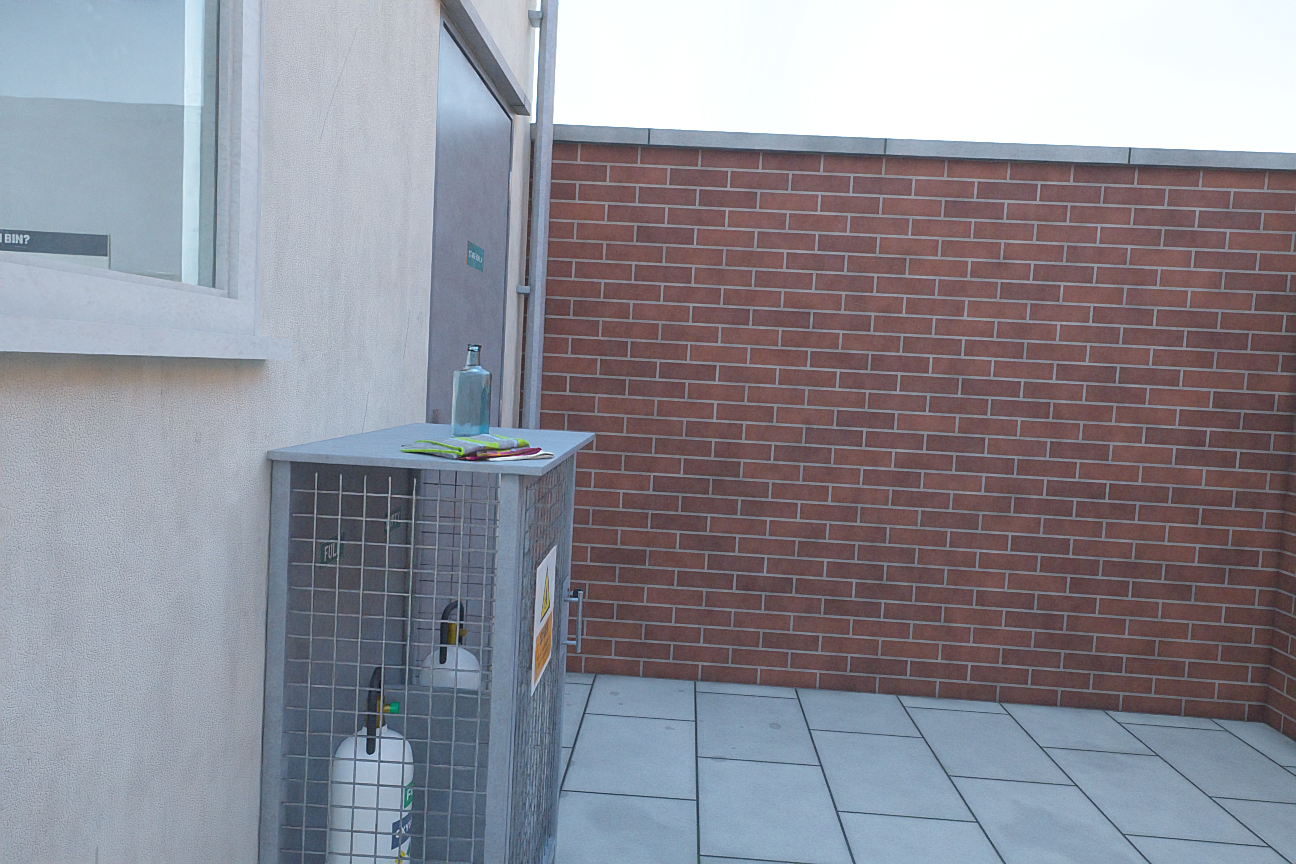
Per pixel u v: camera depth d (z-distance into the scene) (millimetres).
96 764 1082
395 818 1598
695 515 3637
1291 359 3502
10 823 949
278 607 1491
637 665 3685
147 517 1151
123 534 1105
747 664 3666
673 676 3682
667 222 3570
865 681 3649
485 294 2955
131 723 1146
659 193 3564
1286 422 3517
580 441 1958
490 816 1498
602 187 3572
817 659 3652
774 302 3571
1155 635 3589
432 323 2354
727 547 3640
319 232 1621
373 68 1842
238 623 1406
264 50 1388
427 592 2470
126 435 1099
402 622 2226
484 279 2929
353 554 1864
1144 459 3548
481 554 3118
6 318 846
